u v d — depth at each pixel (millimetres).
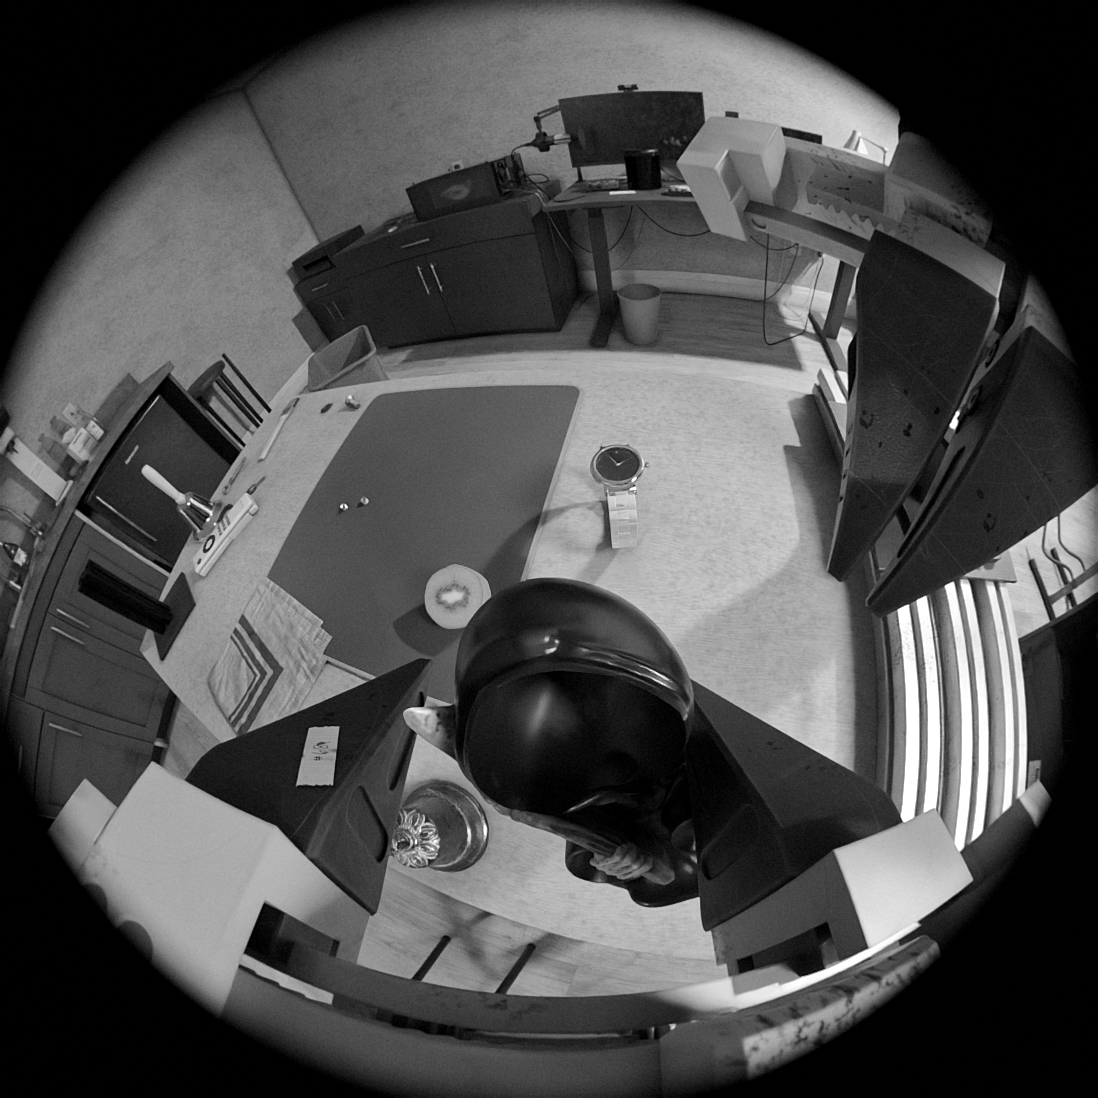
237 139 932
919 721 178
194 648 396
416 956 653
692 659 281
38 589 556
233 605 414
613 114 887
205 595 440
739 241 1498
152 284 1005
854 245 50
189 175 827
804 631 268
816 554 296
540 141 969
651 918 188
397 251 1501
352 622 357
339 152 1318
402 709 69
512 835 241
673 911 187
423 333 1989
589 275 1989
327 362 1413
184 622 423
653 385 440
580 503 374
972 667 173
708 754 66
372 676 324
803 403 383
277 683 339
